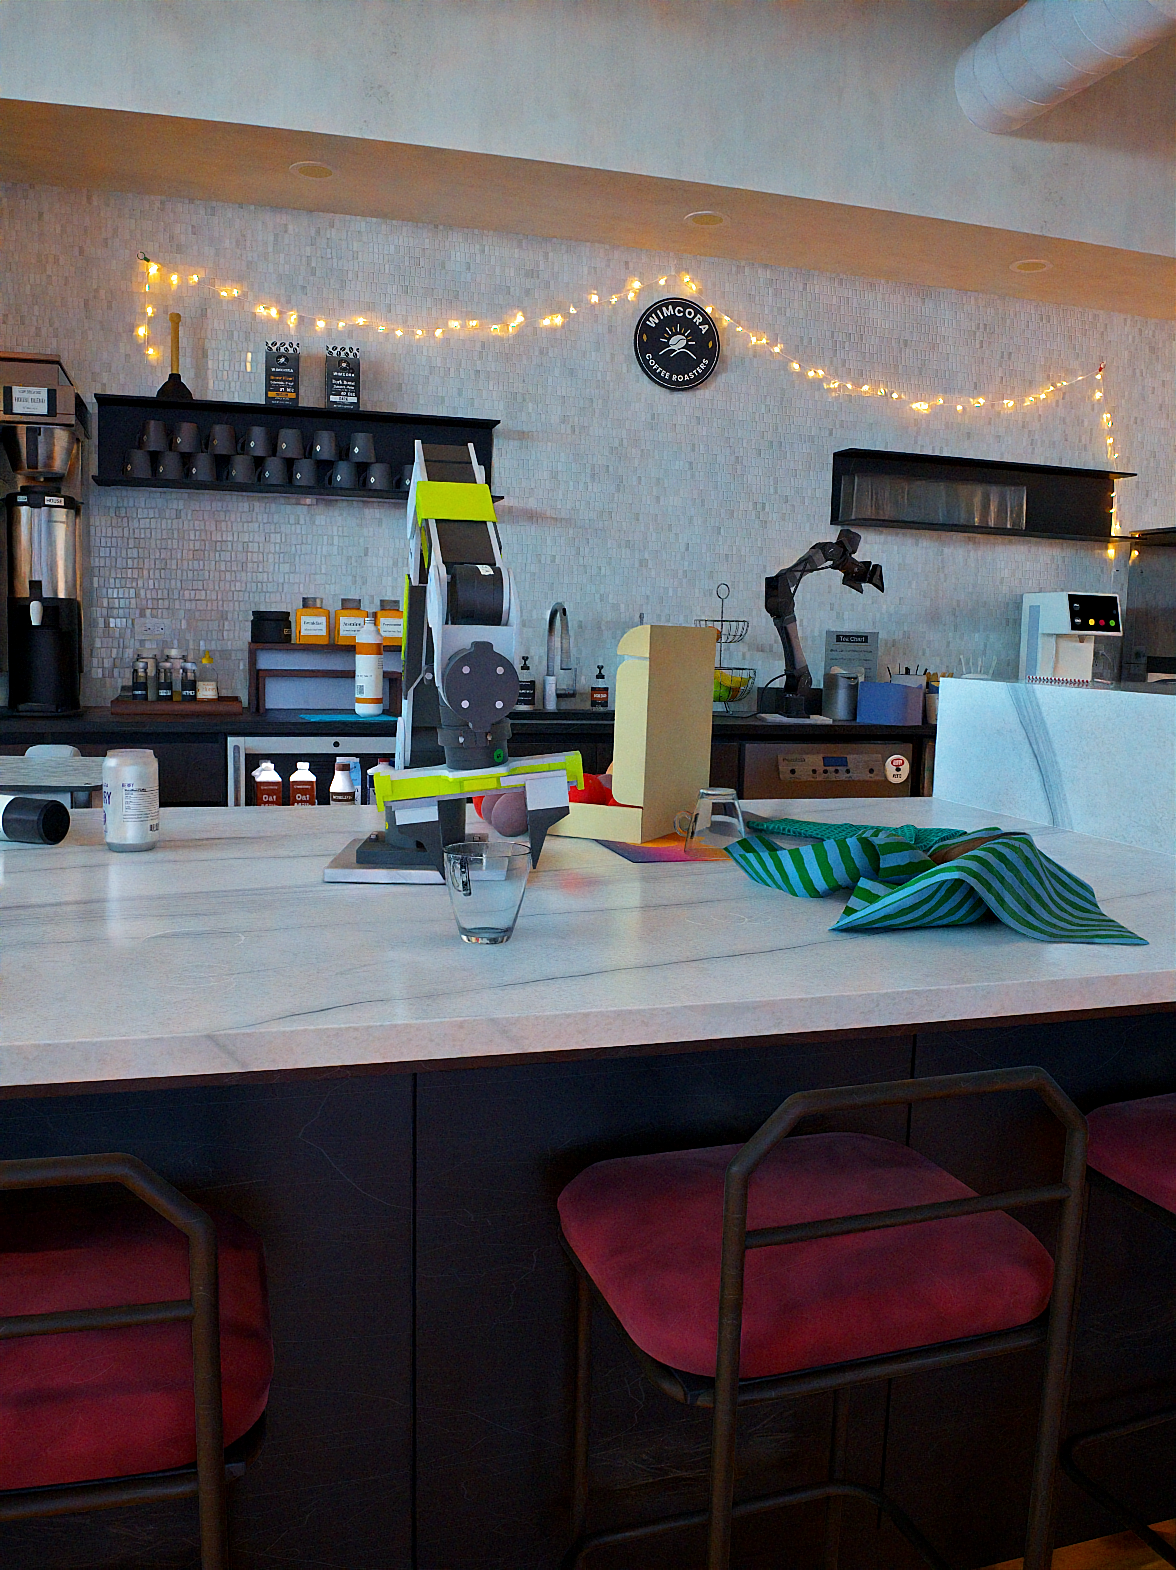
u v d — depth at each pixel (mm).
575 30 3491
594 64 3519
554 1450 1304
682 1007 954
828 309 4533
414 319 4116
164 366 3911
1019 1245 1041
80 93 3147
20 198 3728
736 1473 1374
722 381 4450
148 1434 783
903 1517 1261
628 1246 1030
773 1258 986
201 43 3215
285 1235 1192
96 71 3151
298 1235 1196
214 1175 1166
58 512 3454
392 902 1282
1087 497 4941
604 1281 1015
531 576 4336
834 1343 932
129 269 3845
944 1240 1027
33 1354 819
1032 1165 1439
